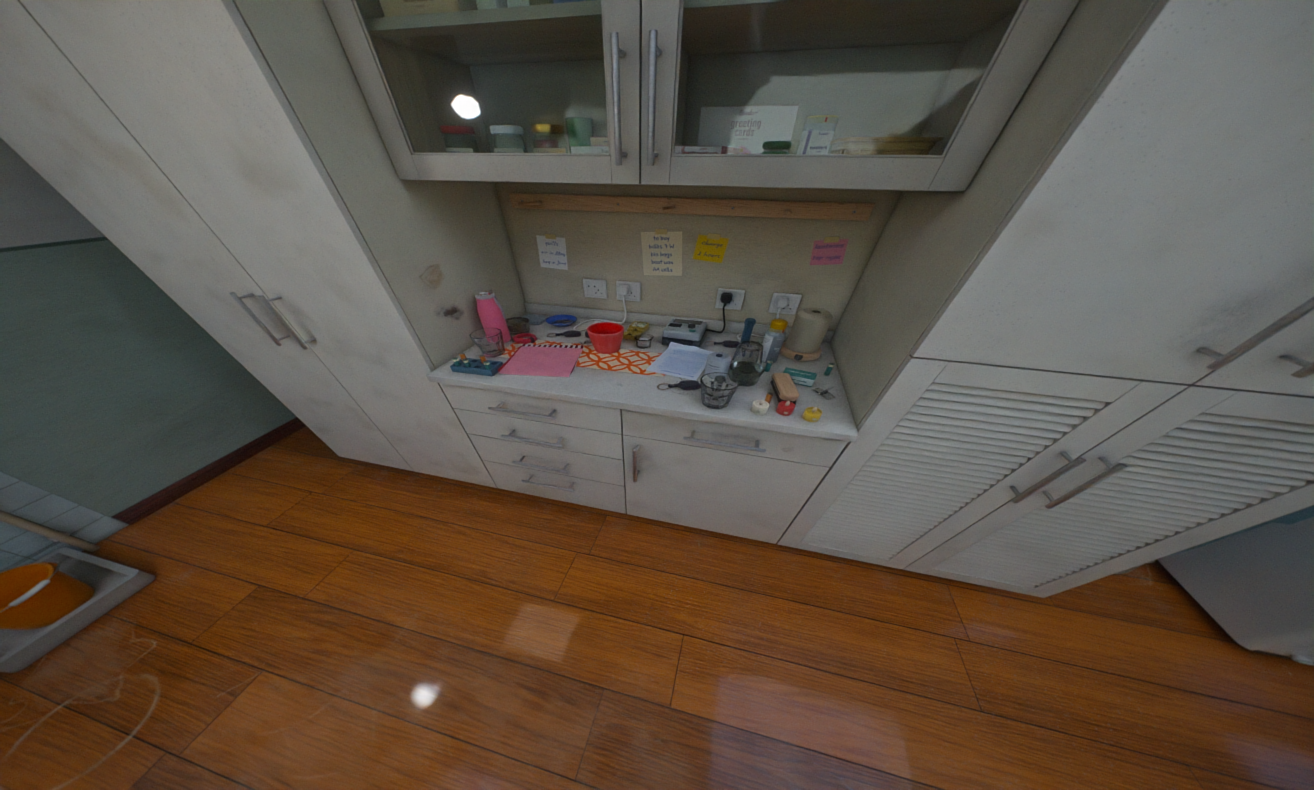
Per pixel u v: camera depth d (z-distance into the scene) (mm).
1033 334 592
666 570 1307
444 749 908
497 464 1375
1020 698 1002
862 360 903
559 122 958
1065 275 523
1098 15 422
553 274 1304
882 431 816
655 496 1271
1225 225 448
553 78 894
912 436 815
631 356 1129
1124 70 381
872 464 904
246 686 1013
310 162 667
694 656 1081
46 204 1135
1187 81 377
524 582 1267
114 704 978
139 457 1440
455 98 898
